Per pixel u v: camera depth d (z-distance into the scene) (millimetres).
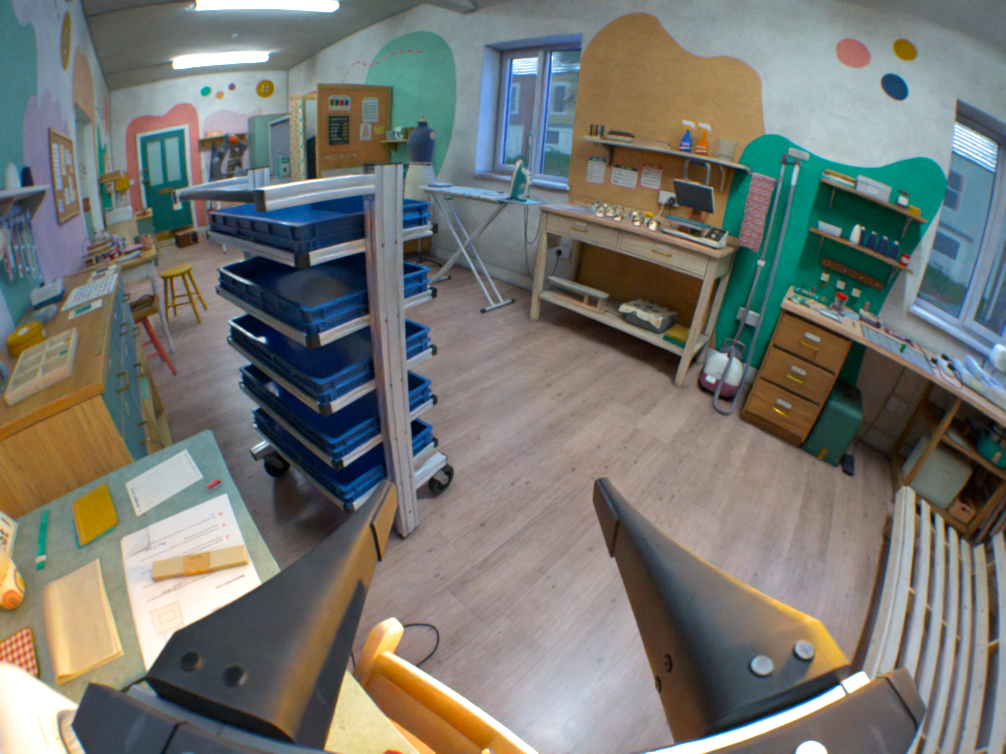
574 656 1031
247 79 5217
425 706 379
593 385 2359
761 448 1922
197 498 552
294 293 1055
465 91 3316
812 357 1704
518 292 3628
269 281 1141
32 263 820
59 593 313
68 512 442
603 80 2432
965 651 571
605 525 108
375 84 4157
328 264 1300
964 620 679
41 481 462
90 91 2046
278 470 1541
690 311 2696
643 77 2229
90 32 1511
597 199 2889
